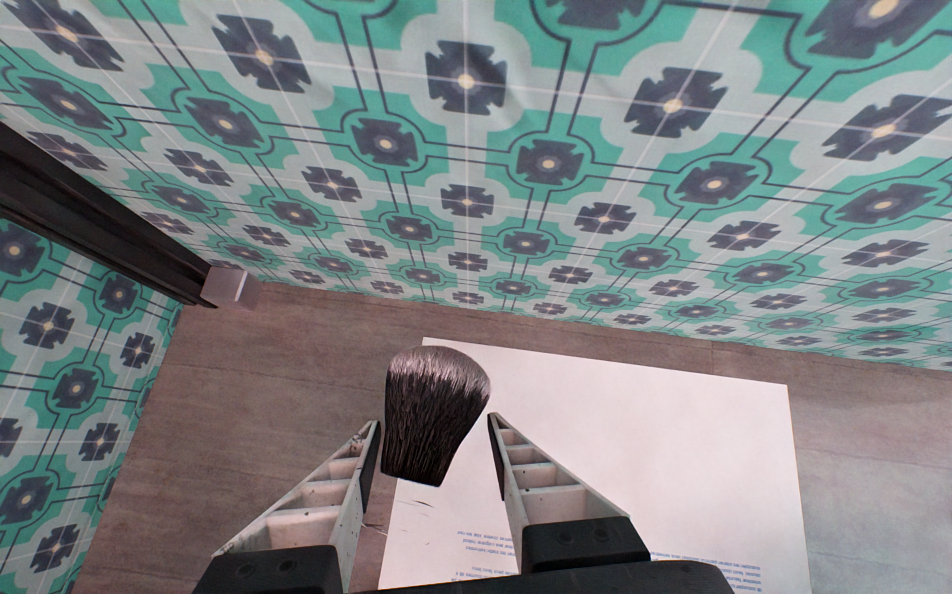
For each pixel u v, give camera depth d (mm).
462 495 283
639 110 123
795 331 281
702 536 278
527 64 113
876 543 279
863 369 319
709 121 123
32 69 140
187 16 113
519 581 90
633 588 88
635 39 103
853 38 96
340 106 137
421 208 193
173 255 271
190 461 286
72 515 253
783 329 281
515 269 244
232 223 235
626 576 91
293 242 249
